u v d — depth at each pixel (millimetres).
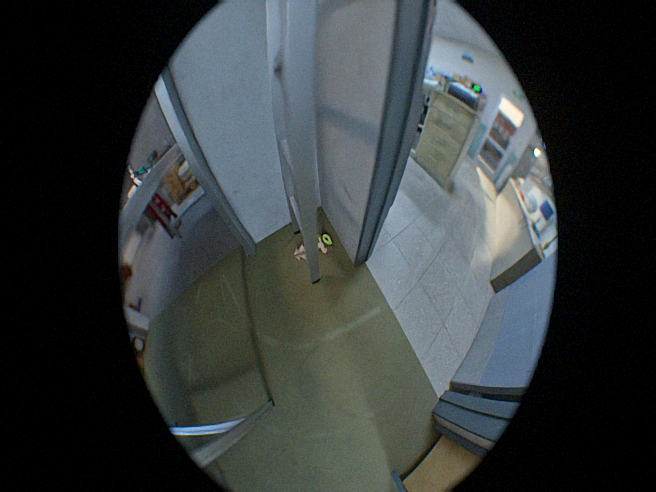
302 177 305
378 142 303
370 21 120
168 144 918
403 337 625
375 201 459
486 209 1273
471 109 579
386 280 792
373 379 531
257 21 149
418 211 1092
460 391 392
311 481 228
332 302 731
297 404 461
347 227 724
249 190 639
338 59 258
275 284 769
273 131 525
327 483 227
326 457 318
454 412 264
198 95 191
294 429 389
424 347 582
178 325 499
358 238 642
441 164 1205
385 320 678
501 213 1051
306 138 245
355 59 217
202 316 596
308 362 574
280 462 269
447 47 1327
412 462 246
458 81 1621
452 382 421
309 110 207
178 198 1228
